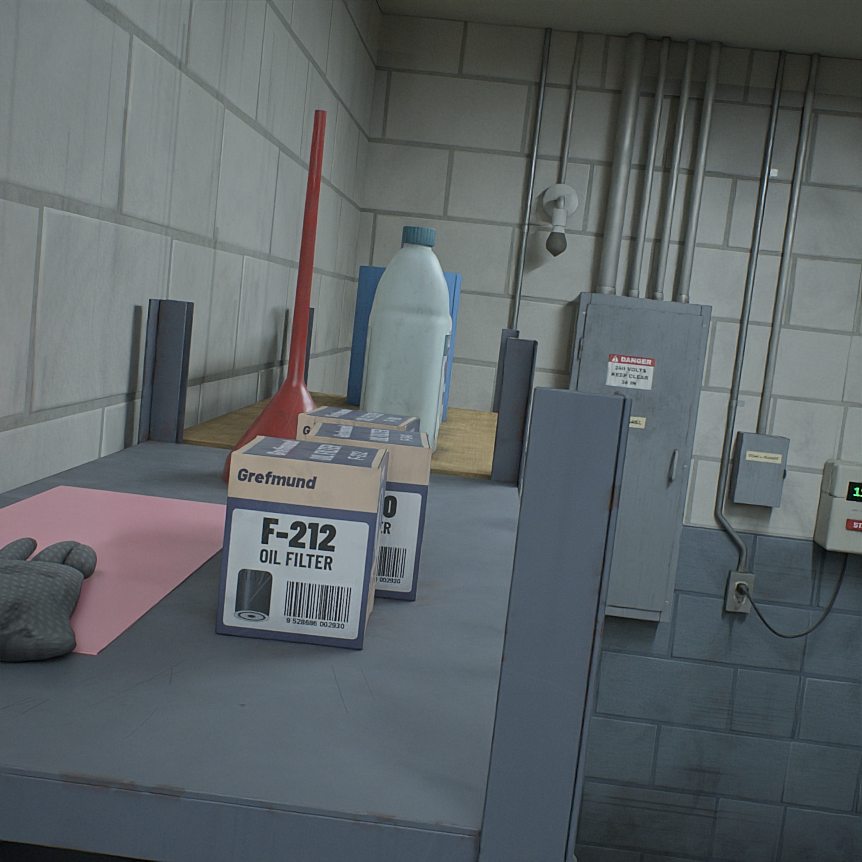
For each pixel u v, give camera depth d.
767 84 3.100
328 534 0.612
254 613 0.618
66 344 1.095
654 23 2.944
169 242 1.397
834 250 3.134
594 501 0.402
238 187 1.719
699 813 3.329
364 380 1.456
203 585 0.719
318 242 2.517
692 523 3.241
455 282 1.910
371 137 3.184
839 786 3.293
